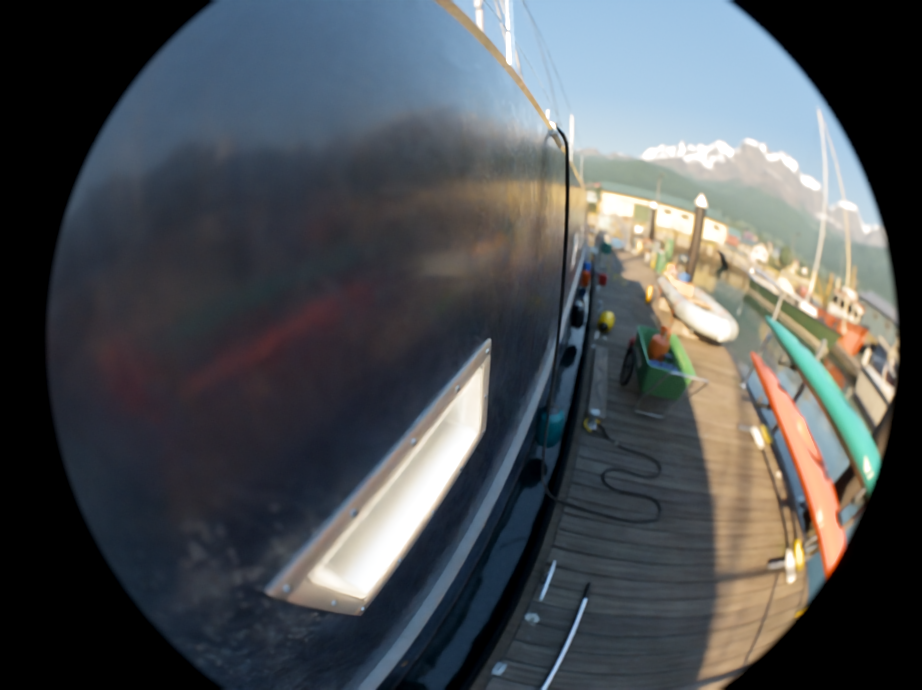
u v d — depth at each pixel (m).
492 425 0.729
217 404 0.098
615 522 1.477
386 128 0.159
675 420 2.307
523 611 0.993
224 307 0.097
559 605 0.997
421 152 0.207
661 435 2.161
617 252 11.853
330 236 0.154
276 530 0.135
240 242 0.097
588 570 1.187
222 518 0.091
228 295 0.098
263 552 0.118
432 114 0.198
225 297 0.097
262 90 0.063
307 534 0.167
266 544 0.123
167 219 0.052
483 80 0.249
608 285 6.491
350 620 0.223
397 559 0.334
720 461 1.688
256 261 0.110
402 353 0.268
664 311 5.098
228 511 0.097
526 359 0.991
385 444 0.270
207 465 0.088
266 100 0.069
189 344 0.079
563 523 1.547
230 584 0.077
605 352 3.490
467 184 0.301
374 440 0.250
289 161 0.104
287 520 0.147
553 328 1.783
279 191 0.107
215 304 0.091
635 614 0.792
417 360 0.298
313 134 0.109
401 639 0.436
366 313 0.208
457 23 0.152
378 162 0.168
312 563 0.163
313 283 0.153
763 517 0.937
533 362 1.197
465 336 0.409
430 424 0.351
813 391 0.859
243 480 0.113
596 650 0.640
